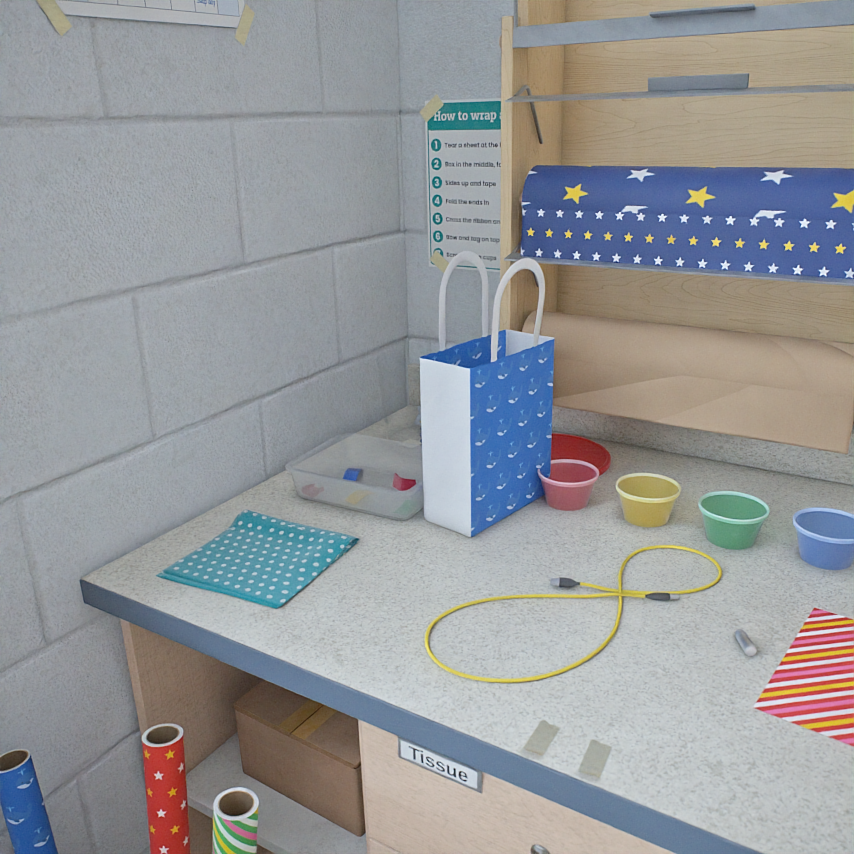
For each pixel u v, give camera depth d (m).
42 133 0.900
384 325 1.514
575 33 1.059
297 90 1.222
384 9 1.362
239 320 1.200
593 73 1.239
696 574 0.988
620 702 0.778
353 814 1.085
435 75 1.391
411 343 1.590
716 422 1.112
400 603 0.945
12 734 0.994
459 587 0.974
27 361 0.930
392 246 1.493
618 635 0.877
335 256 1.363
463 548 1.061
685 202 1.048
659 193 1.064
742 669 0.819
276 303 1.260
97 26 0.936
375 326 1.490
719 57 1.144
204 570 1.018
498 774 0.736
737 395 1.088
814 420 1.046
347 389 1.450
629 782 0.685
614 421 1.374
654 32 1.009
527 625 0.899
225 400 1.202
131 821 1.183
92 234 0.973
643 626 0.892
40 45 0.882
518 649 0.859
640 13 1.179
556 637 0.877
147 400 1.086
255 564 1.028
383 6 1.359
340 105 1.309
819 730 0.737
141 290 1.050
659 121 1.211
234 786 1.182
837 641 0.858
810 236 0.984
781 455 1.246
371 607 0.939
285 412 1.320
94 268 0.983
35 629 0.996
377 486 1.245
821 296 1.170
